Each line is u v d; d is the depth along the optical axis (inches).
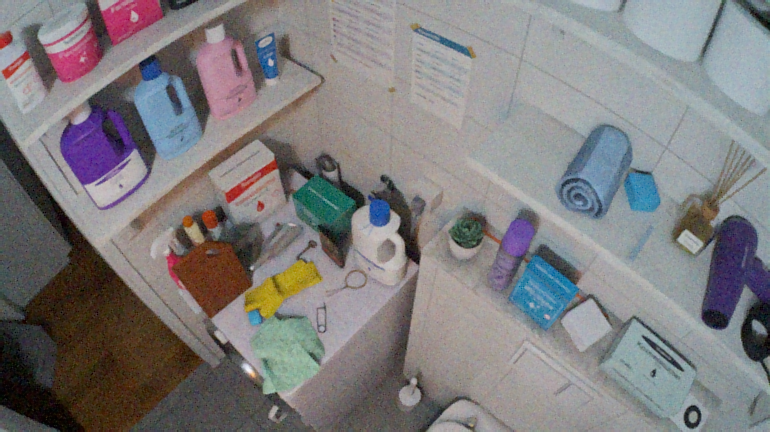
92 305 85.04
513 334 40.38
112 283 88.43
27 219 74.84
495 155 27.84
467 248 39.35
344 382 58.04
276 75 44.74
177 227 52.68
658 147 24.84
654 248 23.79
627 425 35.16
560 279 33.78
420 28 33.60
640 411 32.35
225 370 78.58
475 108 35.43
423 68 36.47
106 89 34.32
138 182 37.16
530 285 35.33
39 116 24.69
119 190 35.76
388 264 48.65
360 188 58.97
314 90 51.22
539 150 28.16
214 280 45.59
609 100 25.71
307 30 44.22
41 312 83.00
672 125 23.03
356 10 37.10
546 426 48.72
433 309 49.76
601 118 27.10
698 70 15.26
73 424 68.87
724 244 21.37
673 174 25.04
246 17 42.50
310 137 59.76
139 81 36.93
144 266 51.26
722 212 23.23
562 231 36.97
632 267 23.10
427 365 64.67
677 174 24.77
